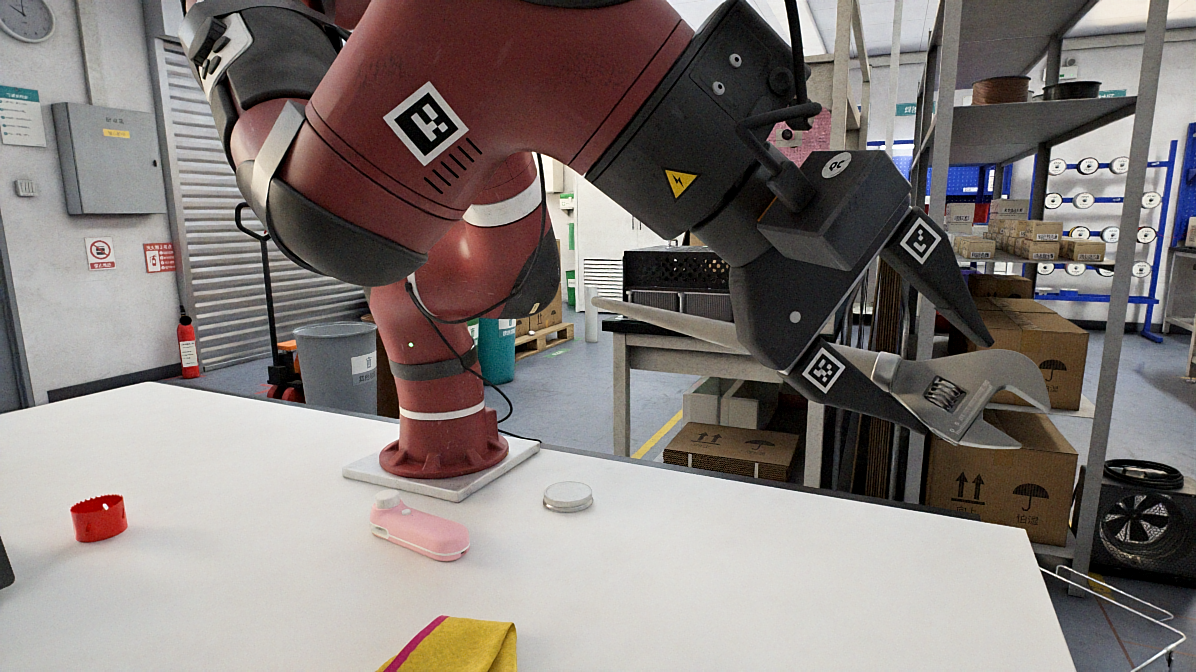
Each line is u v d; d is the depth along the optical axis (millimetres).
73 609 675
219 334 4795
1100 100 1675
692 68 267
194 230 4588
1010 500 1950
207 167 4651
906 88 6390
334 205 276
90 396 1489
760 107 277
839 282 317
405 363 973
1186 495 1869
